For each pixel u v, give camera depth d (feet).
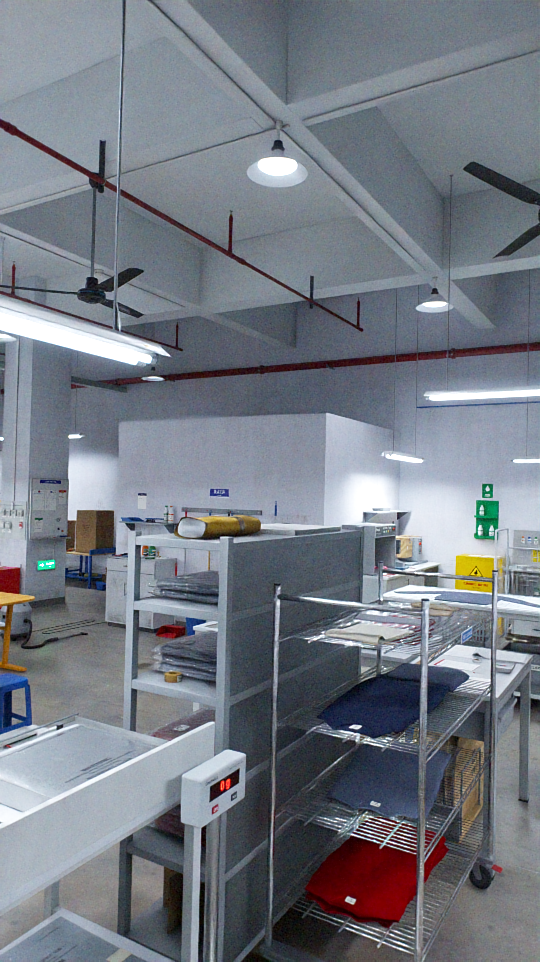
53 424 32.895
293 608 8.794
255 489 26.347
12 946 7.407
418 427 31.497
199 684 7.977
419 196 20.343
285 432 25.735
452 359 30.775
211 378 37.688
